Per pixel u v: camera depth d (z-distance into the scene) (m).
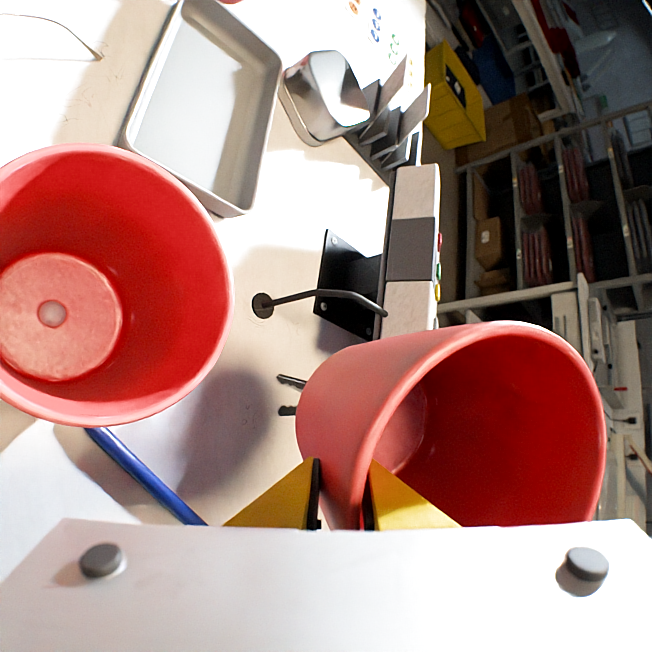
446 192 2.847
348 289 0.379
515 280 2.838
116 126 0.245
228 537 0.059
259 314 0.309
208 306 0.184
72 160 0.141
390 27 0.554
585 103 5.707
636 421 2.030
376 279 0.358
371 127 0.432
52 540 0.057
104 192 0.168
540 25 2.398
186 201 0.171
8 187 0.127
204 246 0.182
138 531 0.060
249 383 0.298
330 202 0.396
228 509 0.272
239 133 0.315
